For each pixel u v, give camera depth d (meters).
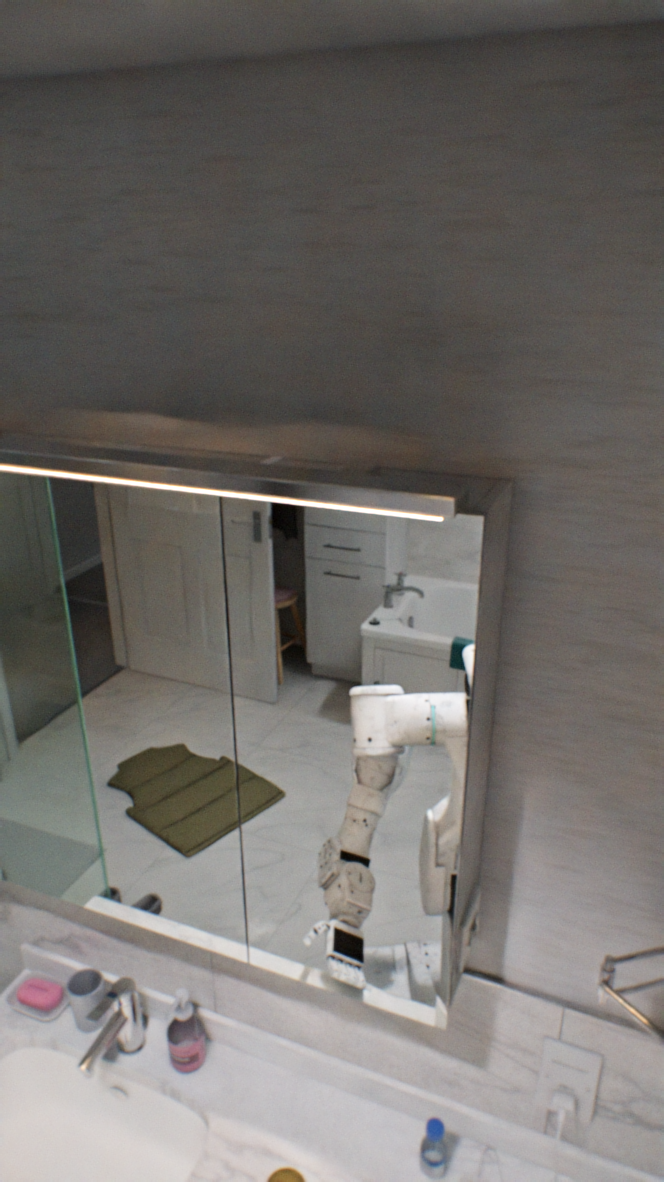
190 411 1.078
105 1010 1.419
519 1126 1.332
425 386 0.947
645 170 0.787
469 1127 1.361
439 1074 1.362
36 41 0.813
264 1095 1.445
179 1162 1.493
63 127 0.996
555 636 1.002
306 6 0.695
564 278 0.849
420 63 0.825
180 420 1.089
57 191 1.031
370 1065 1.420
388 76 0.841
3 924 1.693
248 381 1.030
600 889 1.116
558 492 0.935
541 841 1.123
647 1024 0.944
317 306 0.960
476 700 0.942
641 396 0.864
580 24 0.755
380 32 0.782
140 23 0.748
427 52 0.819
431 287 0.903
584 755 1.048
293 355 0.994
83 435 1.159
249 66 0.888
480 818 1.107
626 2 0.686
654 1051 1.173
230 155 0.932
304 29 0.771
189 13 0.716
